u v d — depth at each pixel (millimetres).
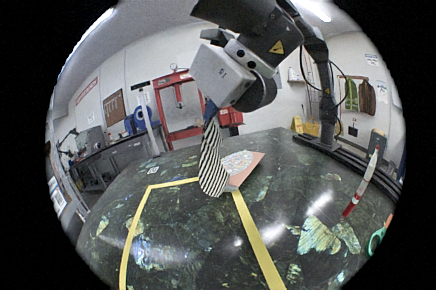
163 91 1512
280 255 105
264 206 211
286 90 1939
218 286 71
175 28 1066
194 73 99
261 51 72
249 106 108
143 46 1052
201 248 141
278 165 340
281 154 400
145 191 304
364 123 969
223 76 82
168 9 523
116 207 217
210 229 180
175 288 57
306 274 52
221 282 78
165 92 1528
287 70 1779
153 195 285
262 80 87
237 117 1661
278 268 84
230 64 73
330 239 85
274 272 79
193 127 1633
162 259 109
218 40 104
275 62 82
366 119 888
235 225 182
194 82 1582
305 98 2095
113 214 186
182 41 1234
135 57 1098
